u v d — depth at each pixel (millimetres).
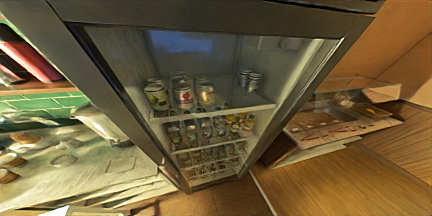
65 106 802
